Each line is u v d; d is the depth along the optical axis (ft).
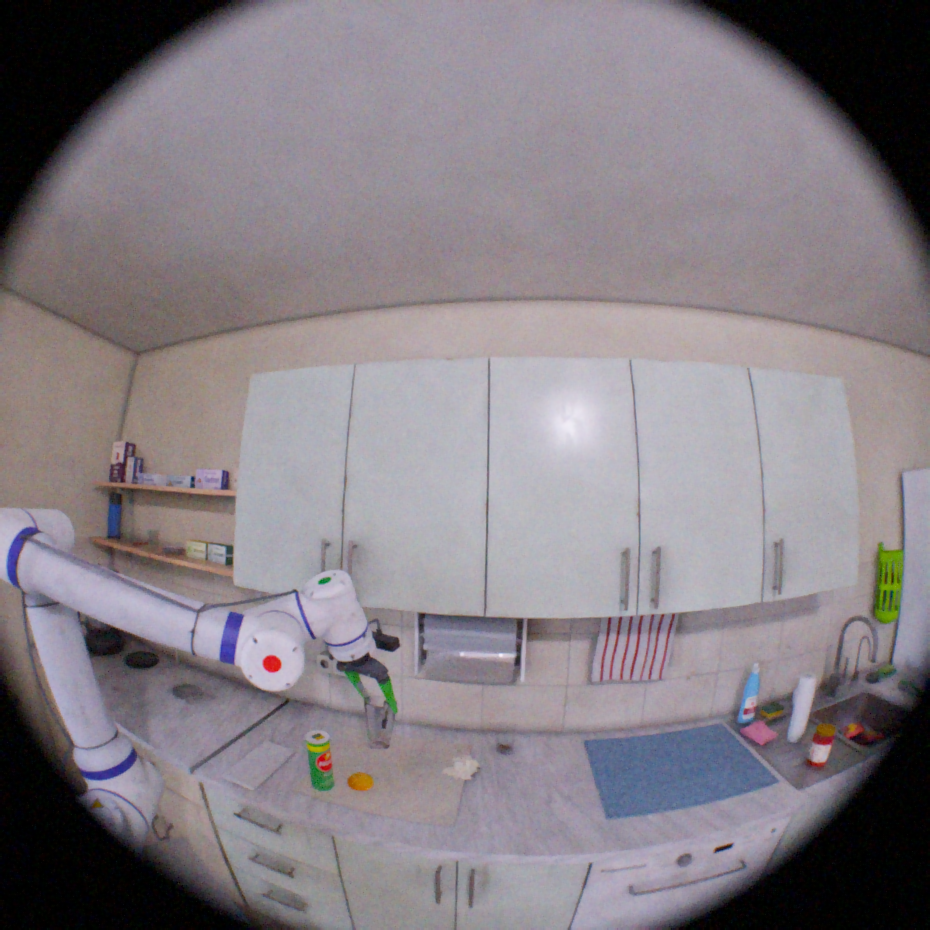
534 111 1.893
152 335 4.844
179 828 2.121
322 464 3.351
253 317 4.754
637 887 1.590
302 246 3.373
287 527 3.303
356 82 1.628
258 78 1.425
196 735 2.717
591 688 3.686
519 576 2.976
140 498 4.903
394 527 3.172
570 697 3.700
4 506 2.743
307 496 3.322
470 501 3.125
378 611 4.141
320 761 2.441
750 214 2.415
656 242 3.135
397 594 3.078
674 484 2.918
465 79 1.658
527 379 3.225
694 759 2.632
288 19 1.041
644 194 2.541
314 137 2.055
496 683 3.839
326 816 2.074
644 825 1.899
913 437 3.366
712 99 1.444
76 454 4.194
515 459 3.131
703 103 1.504
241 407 4.829
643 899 1.538
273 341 4.930
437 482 3.185
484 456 3.168
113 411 4.982
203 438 4.855
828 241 2.324
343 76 1.564
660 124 1.800
